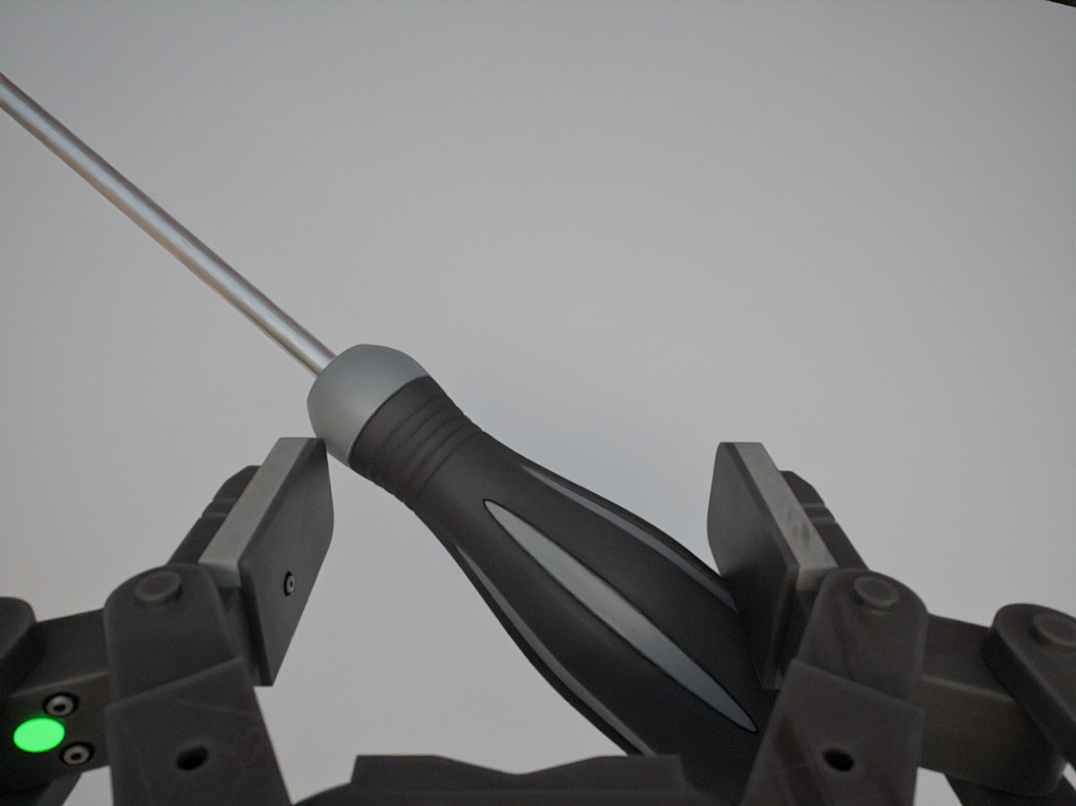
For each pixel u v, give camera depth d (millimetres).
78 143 150
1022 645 80
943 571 331
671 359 371
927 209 403
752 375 367
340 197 408
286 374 369
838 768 63
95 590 330
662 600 109
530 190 409
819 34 451
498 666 317
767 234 398
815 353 372
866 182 410
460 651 320
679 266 391
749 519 110
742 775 104
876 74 439
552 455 352
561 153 419
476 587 123
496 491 119
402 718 310
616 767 68
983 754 84
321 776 302
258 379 368
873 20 455
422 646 321
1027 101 431
